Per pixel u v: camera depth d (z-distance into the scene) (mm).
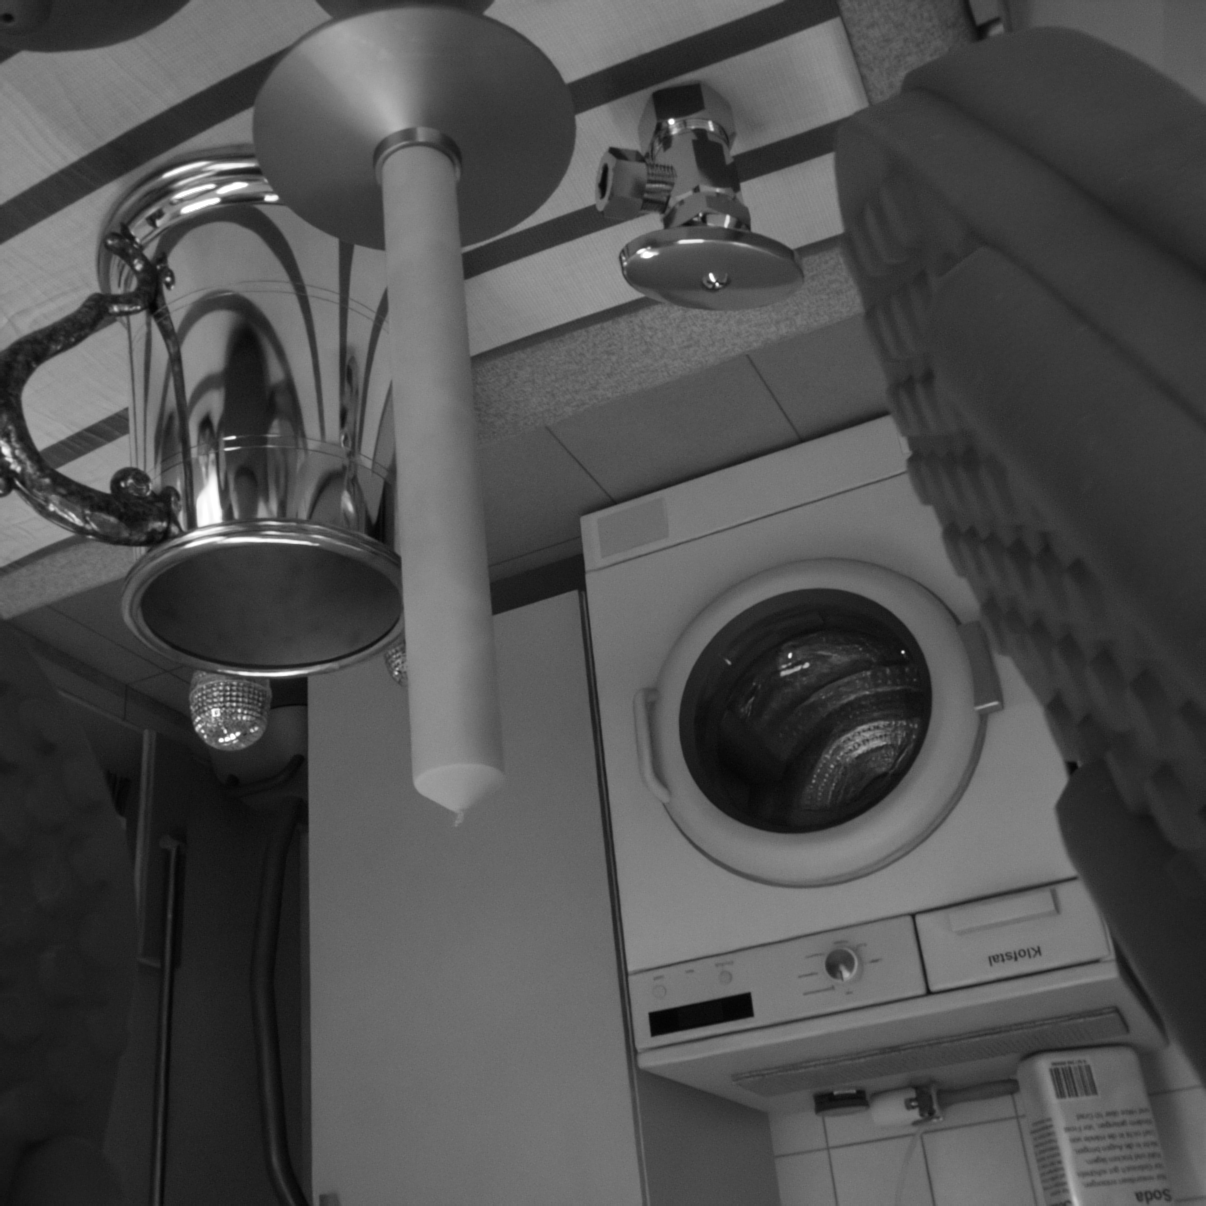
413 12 211
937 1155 2255
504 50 218
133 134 426
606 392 560
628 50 417
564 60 418
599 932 2029
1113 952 1688
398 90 220
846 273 513
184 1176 2425
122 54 401
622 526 2213
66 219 453
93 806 79
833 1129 2336
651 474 2201
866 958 1796
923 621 1892
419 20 212
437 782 177
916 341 61
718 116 426
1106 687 51
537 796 2157
